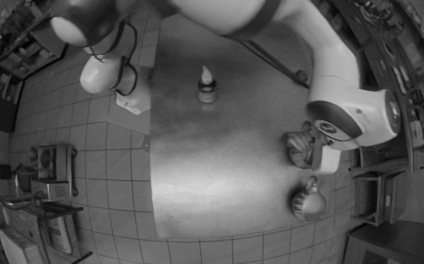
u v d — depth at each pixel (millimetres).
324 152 330
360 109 166
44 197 895
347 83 180
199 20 133
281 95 605
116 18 130
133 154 1445
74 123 1486
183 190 539
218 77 612
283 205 533
